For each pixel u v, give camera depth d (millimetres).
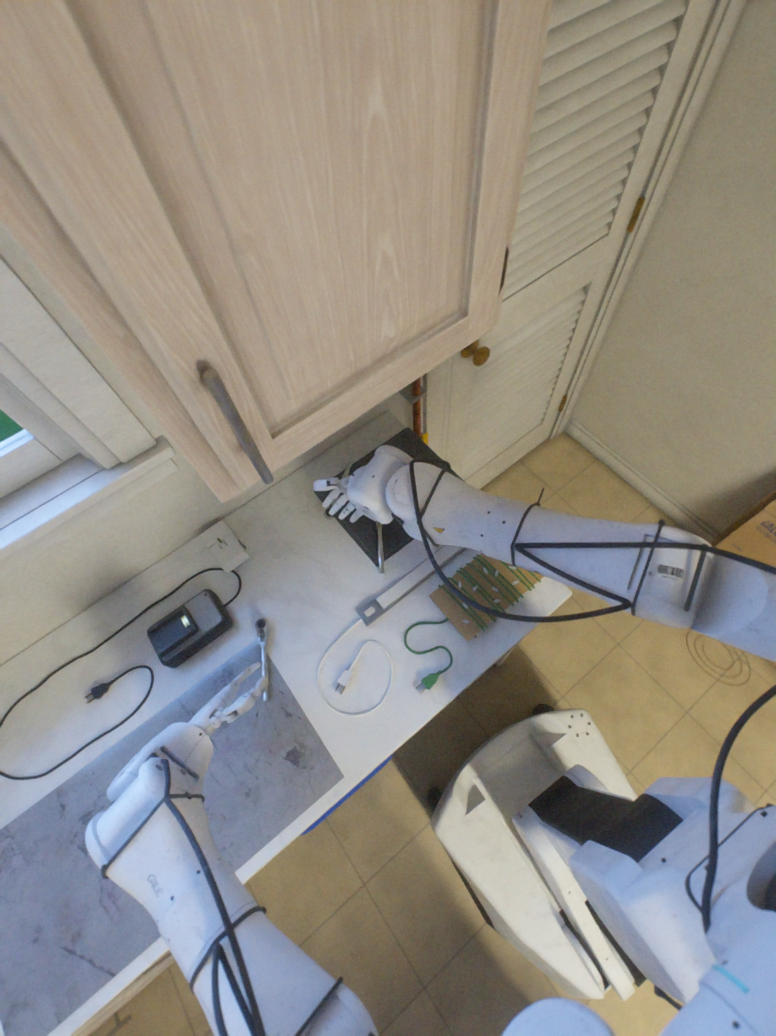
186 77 263
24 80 227
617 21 837
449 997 1372
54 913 780
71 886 795
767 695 395
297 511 1099
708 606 493
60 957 753
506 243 541
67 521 820
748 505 1680
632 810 678
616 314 1669
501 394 1599
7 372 605
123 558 992
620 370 1795
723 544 1674
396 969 1408
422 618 965
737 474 1644
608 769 1280
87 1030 993
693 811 590
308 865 1540
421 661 926
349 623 970
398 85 338
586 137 993
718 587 491
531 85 415
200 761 653
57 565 893
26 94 230
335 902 1491
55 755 892
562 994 1359
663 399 1714
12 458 753
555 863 943
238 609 1000
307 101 309
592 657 1774
